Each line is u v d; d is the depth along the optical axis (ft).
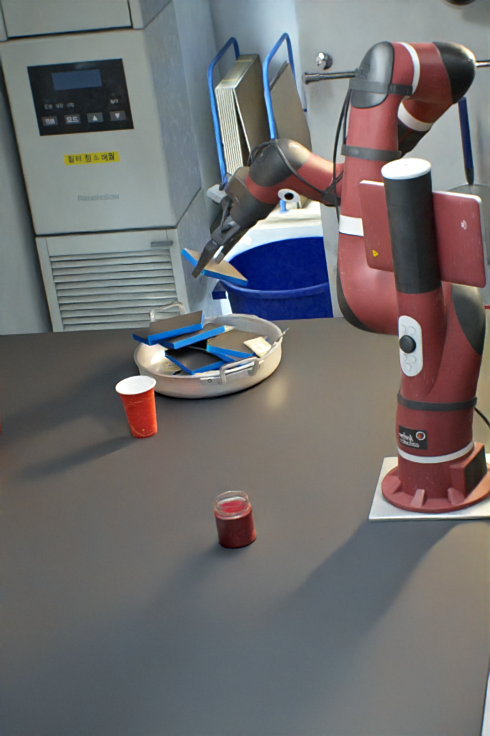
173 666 9.366
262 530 10.550
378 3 14.154
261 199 11.781
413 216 9.872
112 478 11.429
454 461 10.407
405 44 10.576
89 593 10.163
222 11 23.086
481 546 10.042
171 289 16.029
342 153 10.694
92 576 10.332
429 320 10.115
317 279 17.312
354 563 10.063
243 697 9.023
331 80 14.498
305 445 11.479
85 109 15.438
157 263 15.988
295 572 10.062
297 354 12.803
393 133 10.521
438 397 10.255
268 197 11.761
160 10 15.564
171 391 12.327
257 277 17.217
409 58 10.503
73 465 11.675
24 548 10.747
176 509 10.932
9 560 10.639
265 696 9.004
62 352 13.432
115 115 15.397
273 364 12.459
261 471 11.235
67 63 15.292
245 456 11.454
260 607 9.777
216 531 10.614
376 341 12.821
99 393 12.658
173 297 16.273
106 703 9.141
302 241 17.212
